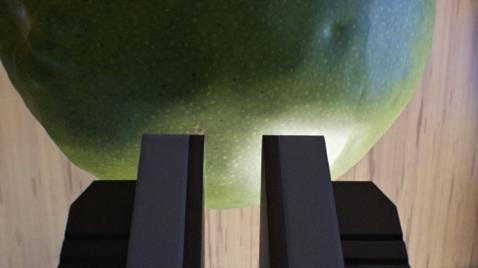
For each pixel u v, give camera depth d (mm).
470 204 304
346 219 122
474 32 274
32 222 210
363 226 120
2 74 193
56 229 215
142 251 109
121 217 121
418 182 284
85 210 122
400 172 278
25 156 203
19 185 205
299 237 112
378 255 116
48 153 206
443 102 277
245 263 254
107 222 121
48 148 206
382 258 116
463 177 296
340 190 126
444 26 265
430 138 280
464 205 302
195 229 113
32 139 203
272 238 111
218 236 245
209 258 246
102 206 123
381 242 118
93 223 120
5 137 199
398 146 273
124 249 116
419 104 271
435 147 283
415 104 270
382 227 120
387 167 273
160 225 113
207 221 241
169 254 109
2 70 193
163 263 108
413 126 273
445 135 283
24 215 209
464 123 287
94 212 122
